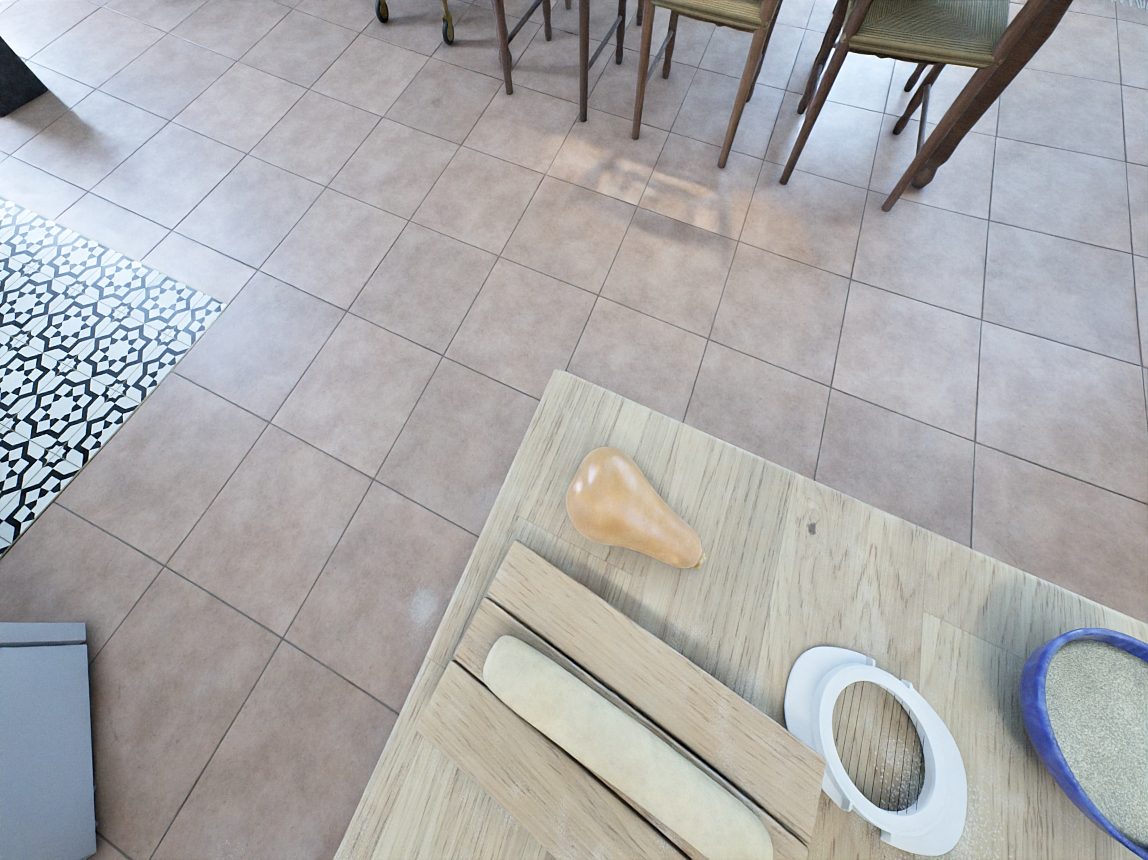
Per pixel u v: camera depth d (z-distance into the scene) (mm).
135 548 1212
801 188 1665
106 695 1082
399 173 1752
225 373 1415
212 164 1785
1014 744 308
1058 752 269
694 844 251
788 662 327
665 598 346
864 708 316
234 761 1021
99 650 1120
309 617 1129
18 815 871
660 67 1970
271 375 1408
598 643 308
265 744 1031
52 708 996
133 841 977
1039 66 1869
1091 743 279
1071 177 1634
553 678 279
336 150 1810
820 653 325
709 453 391
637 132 1768
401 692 1060
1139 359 1353
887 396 1327
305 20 2157
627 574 354
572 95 1912
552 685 276
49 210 1694
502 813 298
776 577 350
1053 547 1156
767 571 352
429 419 1336
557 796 276
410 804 301
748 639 334
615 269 1540
